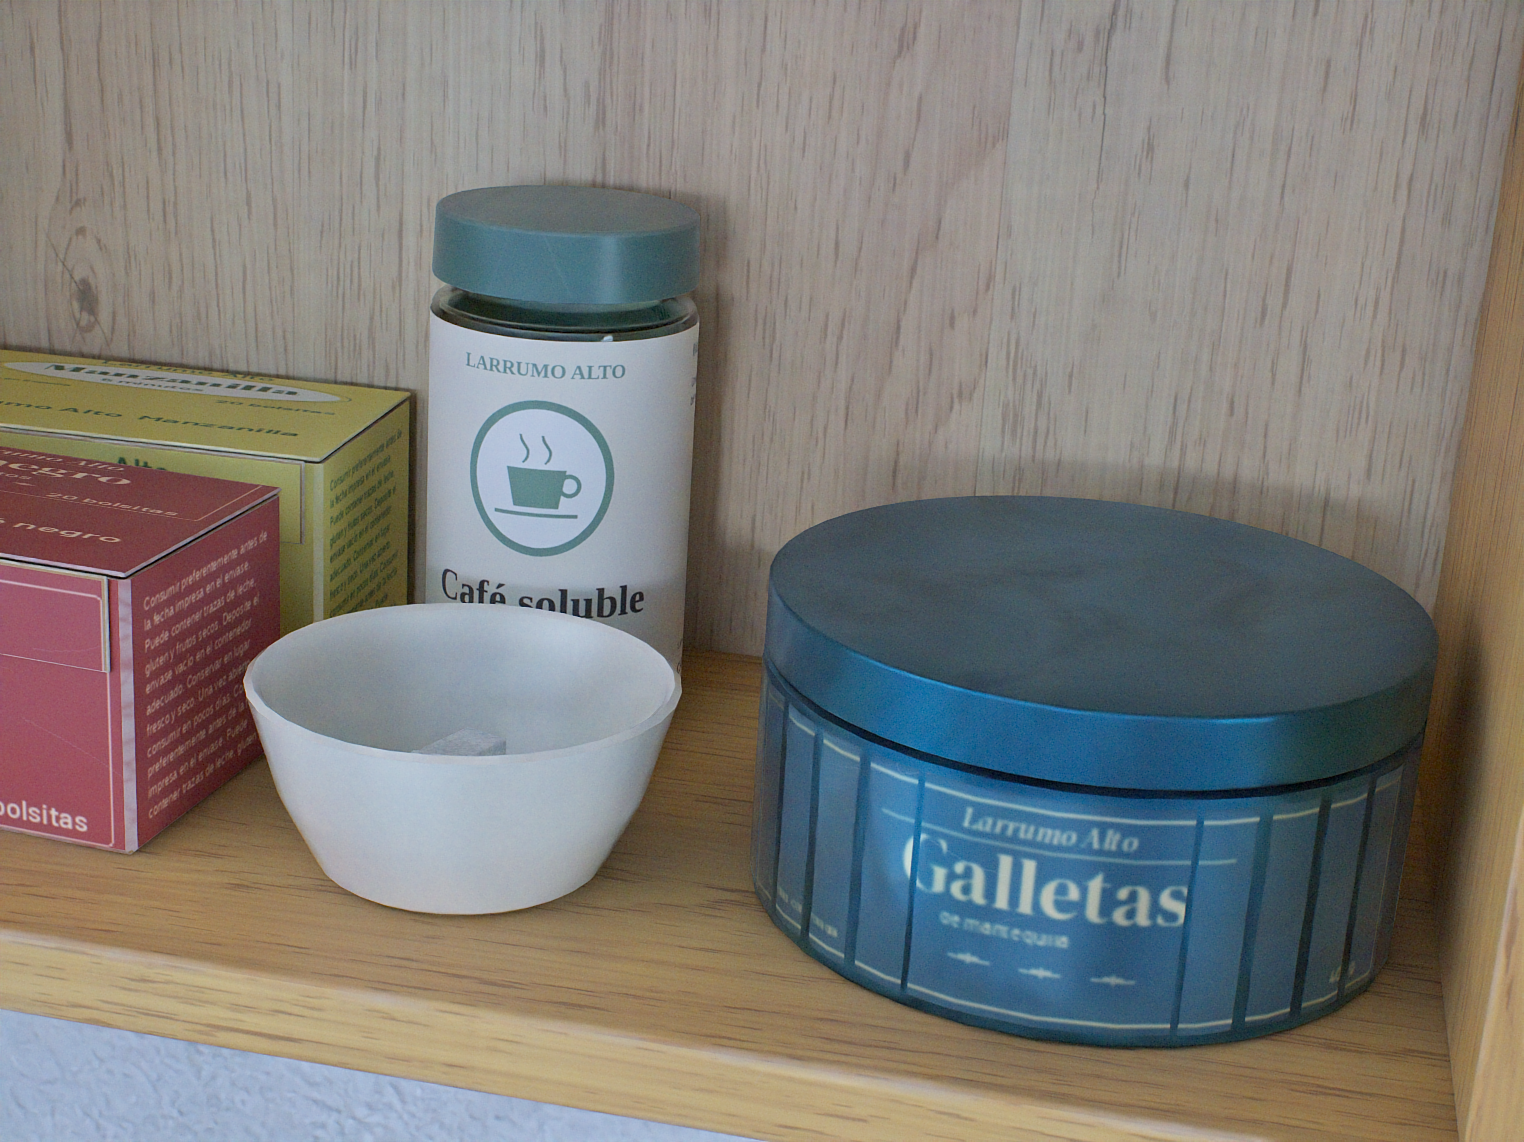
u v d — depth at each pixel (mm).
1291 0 612
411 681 588
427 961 512
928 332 659
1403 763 505
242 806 581
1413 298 628
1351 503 648
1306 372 640
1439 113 613
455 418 611
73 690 541
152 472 602
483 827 511
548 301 590
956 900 490
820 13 640
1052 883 481
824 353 668
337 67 674
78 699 541
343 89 675
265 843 562
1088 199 639
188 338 709
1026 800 478
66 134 698
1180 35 621
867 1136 481
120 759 542
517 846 516
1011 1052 489
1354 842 497
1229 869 482
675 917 538
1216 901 483
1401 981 529
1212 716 470
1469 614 563
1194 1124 467
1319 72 616
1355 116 617
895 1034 493
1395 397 637
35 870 542
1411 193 620
